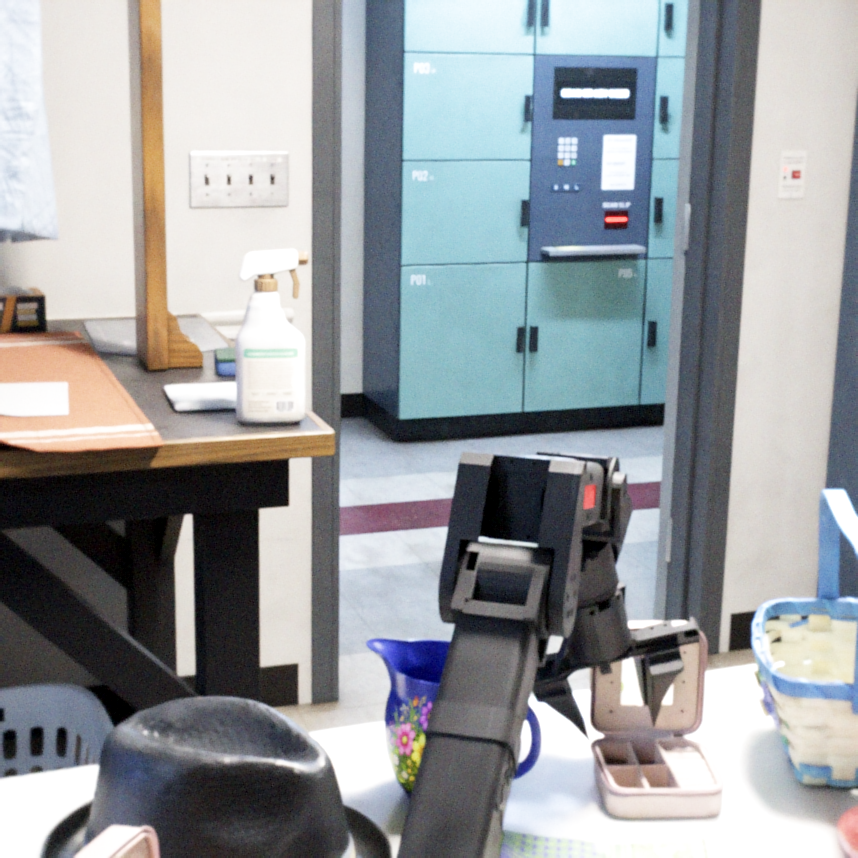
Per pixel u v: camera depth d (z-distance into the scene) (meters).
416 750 1.292
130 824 1.141
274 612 3.477
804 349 3.784
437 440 5.931
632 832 1.287
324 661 3.532
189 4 3.117
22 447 2.160
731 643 3.904
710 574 3.827
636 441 5.978
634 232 5.961
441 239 5.705
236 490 2.312
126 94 3.116
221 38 3.153
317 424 2.325
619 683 1.399
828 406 3.844
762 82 3.582
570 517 1.024
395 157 5.662
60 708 2.956
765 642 1.466
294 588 3.480
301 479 3.426
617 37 5.755
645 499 5.212
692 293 3.783
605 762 1.400
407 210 5.637
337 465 3.434
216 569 2.370
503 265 5.808
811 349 3.790
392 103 5.657
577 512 1.031
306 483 3.432
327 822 1.157
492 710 0.960
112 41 3.084
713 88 3.617
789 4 3.559
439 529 4.844
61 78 3.067
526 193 5.772
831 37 3.615
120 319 3.155
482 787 0.929
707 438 3.754
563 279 5.903
